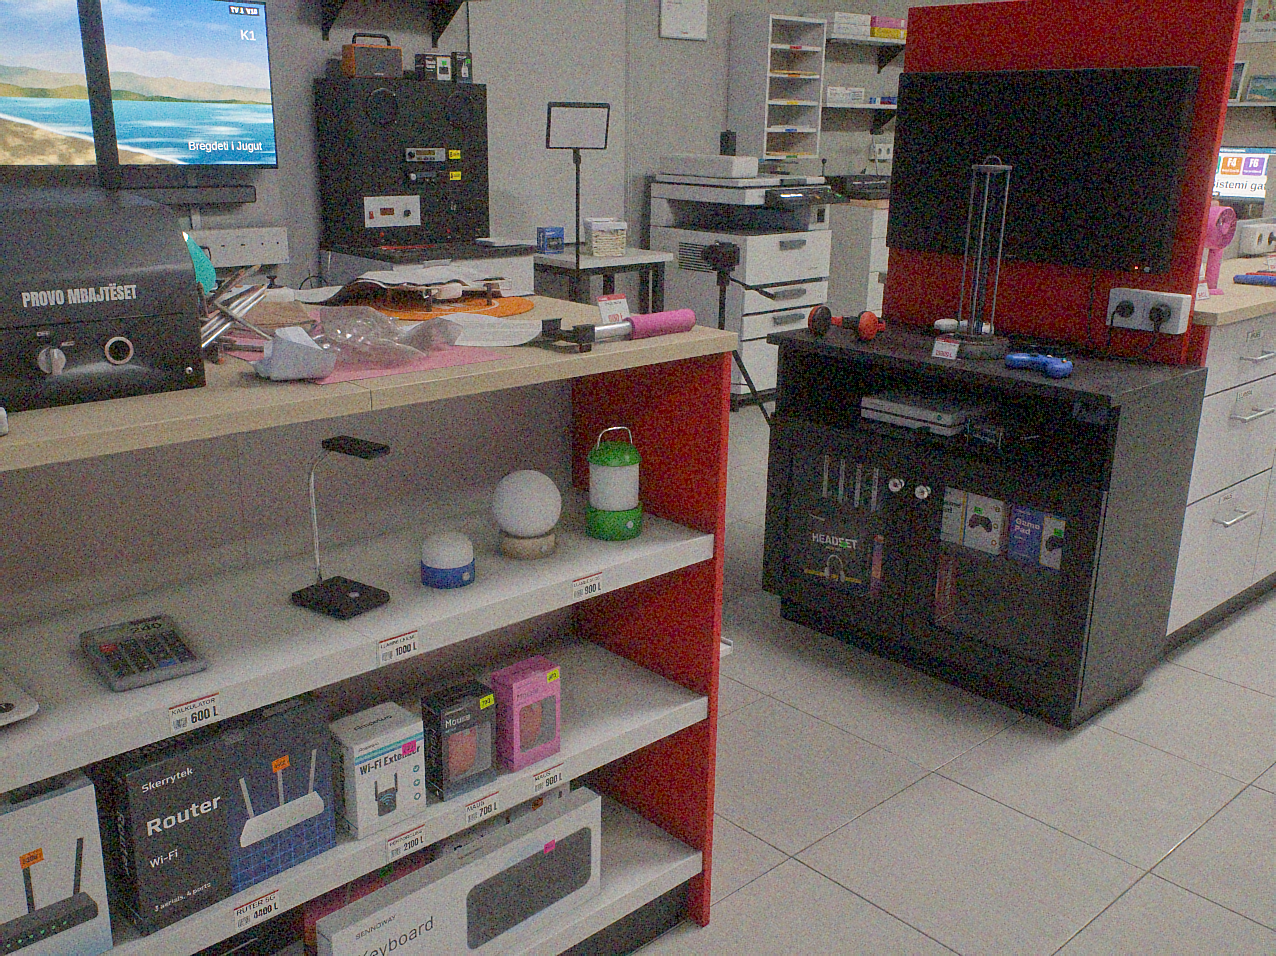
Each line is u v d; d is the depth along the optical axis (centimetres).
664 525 185.8
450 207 473.1
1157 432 257.3
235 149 426.4
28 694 125.6
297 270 463.8
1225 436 289.7
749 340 546.1
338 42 454.9
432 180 463.5
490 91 503.6
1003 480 262.8
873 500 306.4
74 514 148.8
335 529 174.6
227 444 160.3
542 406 196.1
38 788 124.7
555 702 171.0
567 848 179.0
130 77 397.7
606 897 186.0
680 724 186.0
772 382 560.3
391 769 152.1
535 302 196.6
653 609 195.0
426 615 151.0
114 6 389.9
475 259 456.0
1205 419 279.0
